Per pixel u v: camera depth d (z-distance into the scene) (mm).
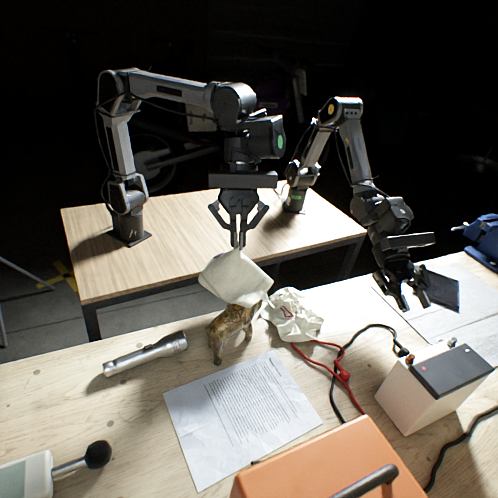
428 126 4416
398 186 3955
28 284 2011
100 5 4683
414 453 611
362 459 449
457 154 2871
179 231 1021
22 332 1742
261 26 5666
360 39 6590
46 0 4429
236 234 688
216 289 703
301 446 454
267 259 994
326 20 6057
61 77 4976
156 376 669
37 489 476
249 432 604
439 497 559
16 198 2739
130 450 557
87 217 1020
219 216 676
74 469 512
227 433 598
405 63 6911
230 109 604
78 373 654
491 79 5055
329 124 975
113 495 506
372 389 707
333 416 649
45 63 4804
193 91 633
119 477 525
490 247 1160
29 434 558
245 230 688
